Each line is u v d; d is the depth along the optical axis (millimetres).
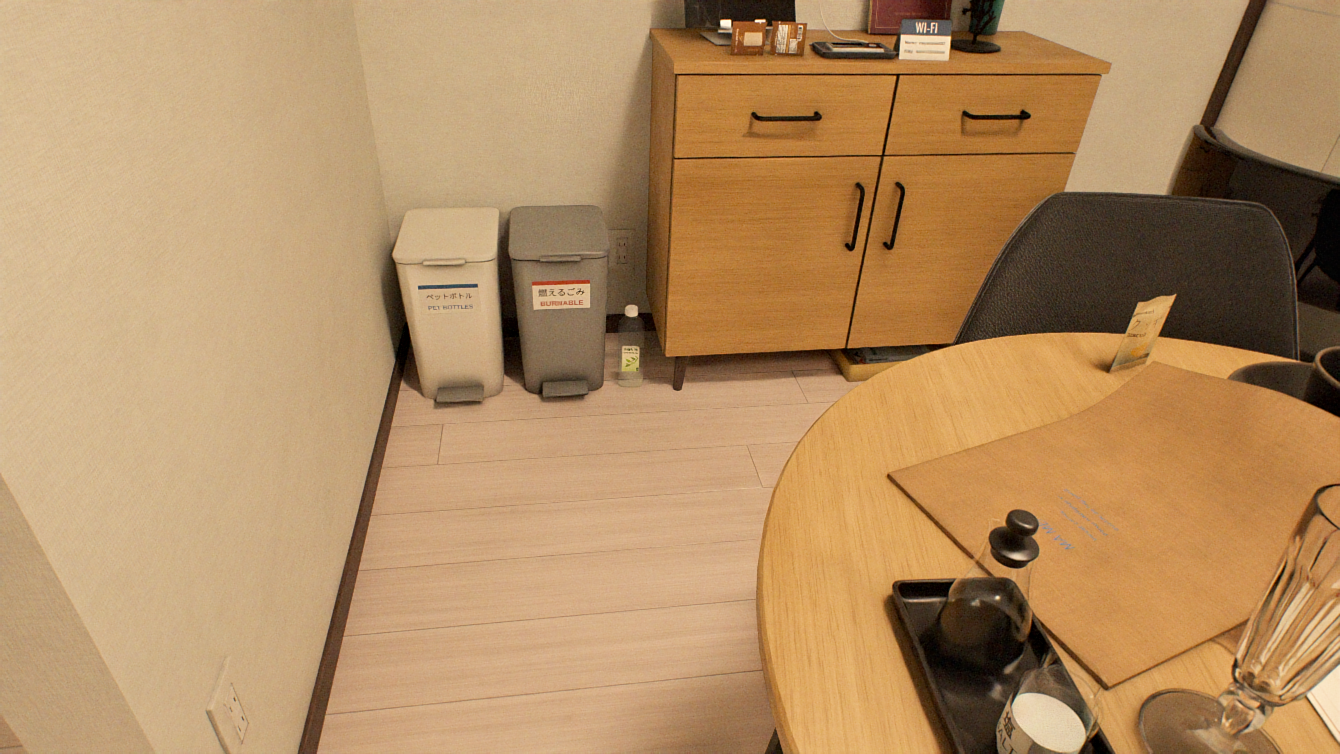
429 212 1913
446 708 1242
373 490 1624
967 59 1612
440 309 1789
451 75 1803
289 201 1204
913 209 1753
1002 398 732
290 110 1231
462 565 1490
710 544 1556
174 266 818
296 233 1230
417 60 1776
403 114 1835
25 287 582
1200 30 1988
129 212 734
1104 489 621
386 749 1183
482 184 1951
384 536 1546
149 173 775
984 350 803
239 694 910
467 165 1920
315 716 1175
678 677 1302
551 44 1796
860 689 470
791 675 476
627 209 2039
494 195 1970
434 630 1365
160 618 753
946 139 1673
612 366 2083
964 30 1907
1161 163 2180
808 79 1564
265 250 1089
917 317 1915
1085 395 740
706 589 1460
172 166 825
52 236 617
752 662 1331
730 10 1643
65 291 630
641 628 1382
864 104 1607
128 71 745
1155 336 772
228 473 927
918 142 1668
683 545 1552
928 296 1886
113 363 694
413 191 1937
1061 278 833
